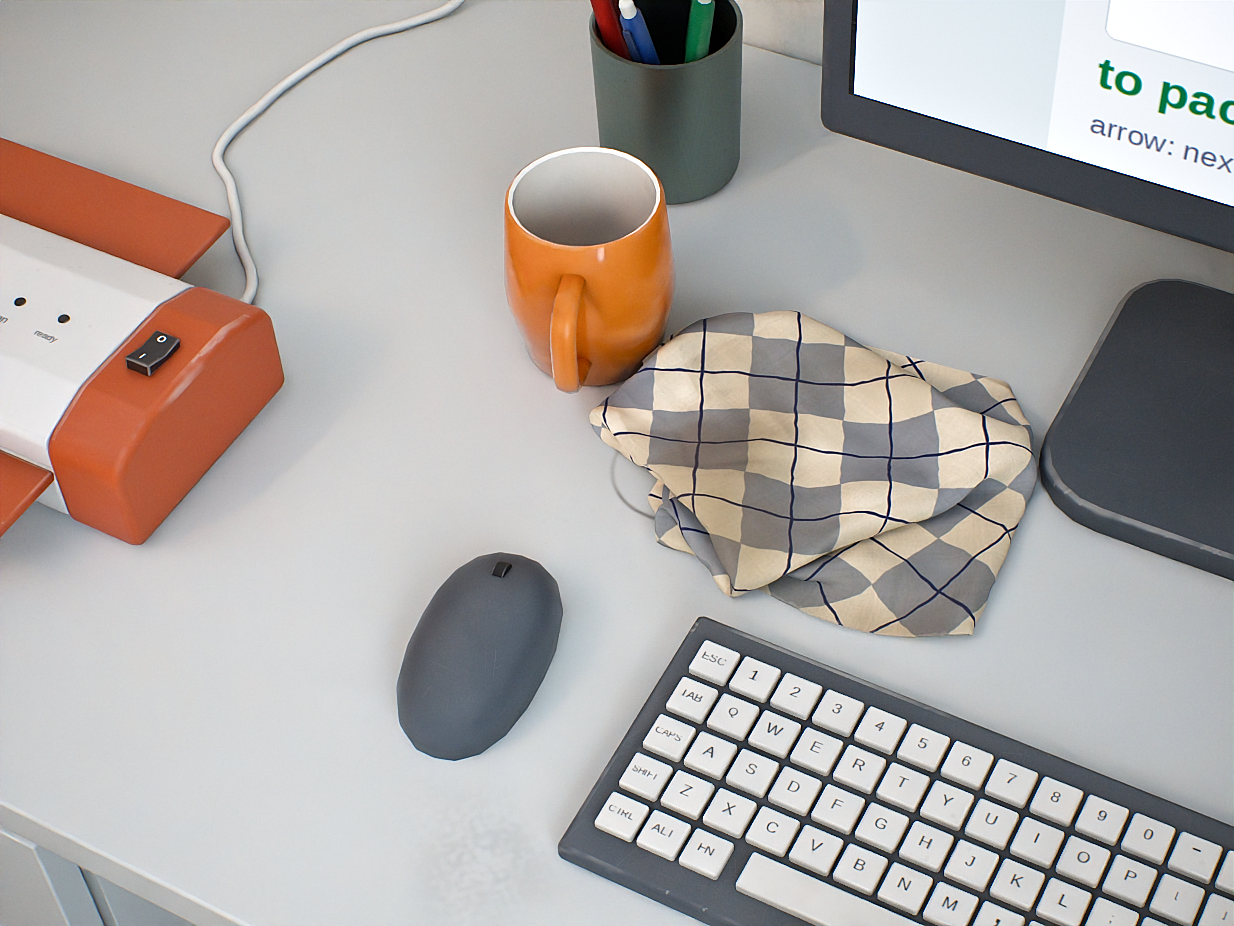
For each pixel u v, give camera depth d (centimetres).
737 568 96.1
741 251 113.3
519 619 93.2
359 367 108.7
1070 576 97.6
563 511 101.6
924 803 87.3
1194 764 90.4
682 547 99.0
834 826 87.1
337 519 101.9
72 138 122.3
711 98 111.0
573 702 94.1
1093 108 93.2
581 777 91.4
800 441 101.9
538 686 94.4
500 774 91.7
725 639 93.6
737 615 96.9
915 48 95.8
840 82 99.5
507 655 92.1
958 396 105.2
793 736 89.8
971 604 95.6
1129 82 91.3
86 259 105.7
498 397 106.8
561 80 123.8
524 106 122.3
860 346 106.2
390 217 116.4
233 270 114.1
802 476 100.9
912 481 100.0
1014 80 94.3
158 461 99.2
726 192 116.5
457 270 113.3
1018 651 94.9
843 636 95.9
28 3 131.4
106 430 97.6
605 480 102.8
